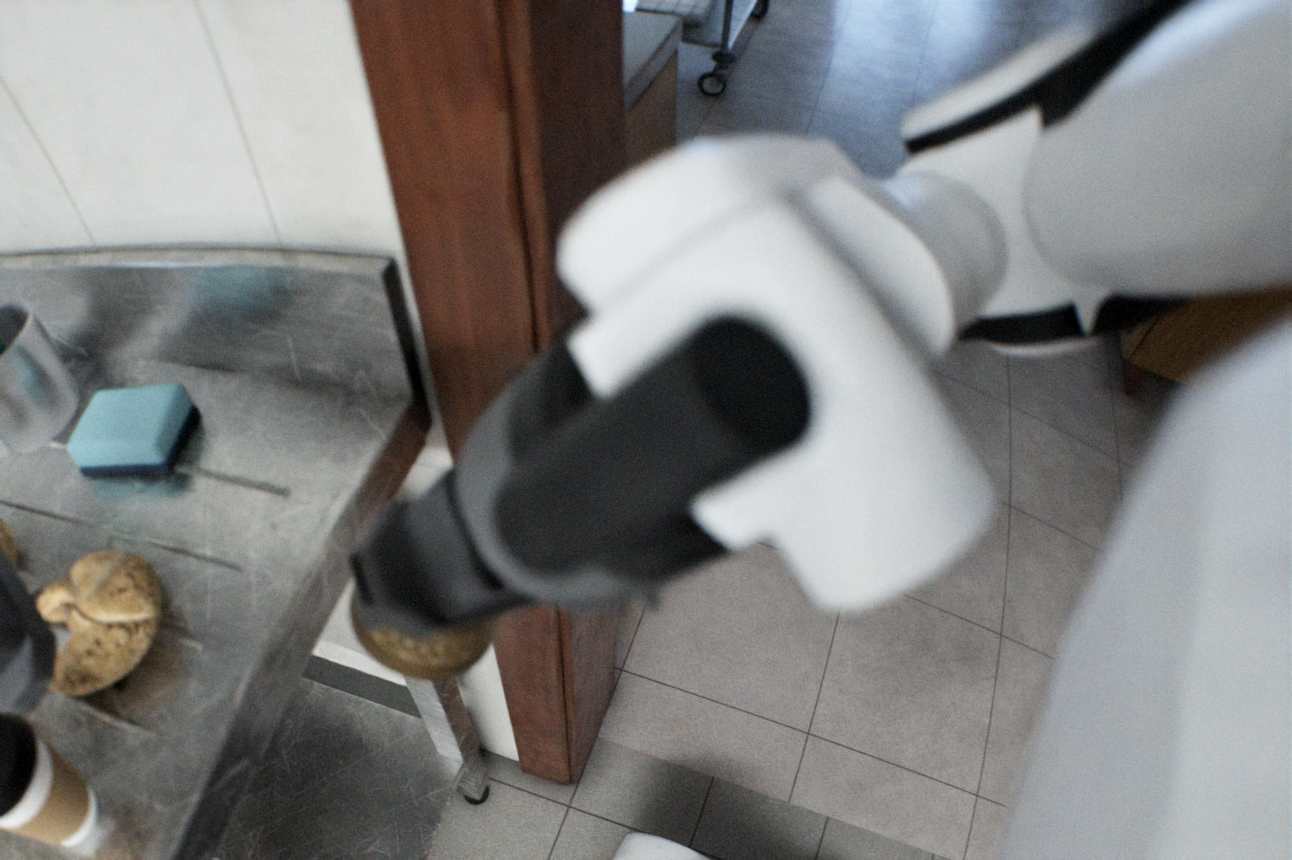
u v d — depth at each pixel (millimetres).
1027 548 1506
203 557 581
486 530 288
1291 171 169
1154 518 89
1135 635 89
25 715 413
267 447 614
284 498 594
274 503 594
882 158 2048
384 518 345
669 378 157
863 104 2187
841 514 193
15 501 626
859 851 1334
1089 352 1708
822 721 1416
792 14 2473
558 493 203
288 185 462
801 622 1483
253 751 564
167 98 400
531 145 381
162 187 482
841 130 2116
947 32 2359
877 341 178
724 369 155
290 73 367
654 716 1444
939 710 1405
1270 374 69
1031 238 284
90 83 402
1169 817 58
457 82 340
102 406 602
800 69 2294
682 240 172
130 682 553
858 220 215
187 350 640
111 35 369
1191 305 1383
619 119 481
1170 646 70
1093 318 282
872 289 241
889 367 178
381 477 607
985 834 1320
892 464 183
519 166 399
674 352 155
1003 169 271
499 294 496
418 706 1053
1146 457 1578
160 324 613
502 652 1018
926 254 217
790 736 1412
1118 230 226
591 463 188
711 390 153
